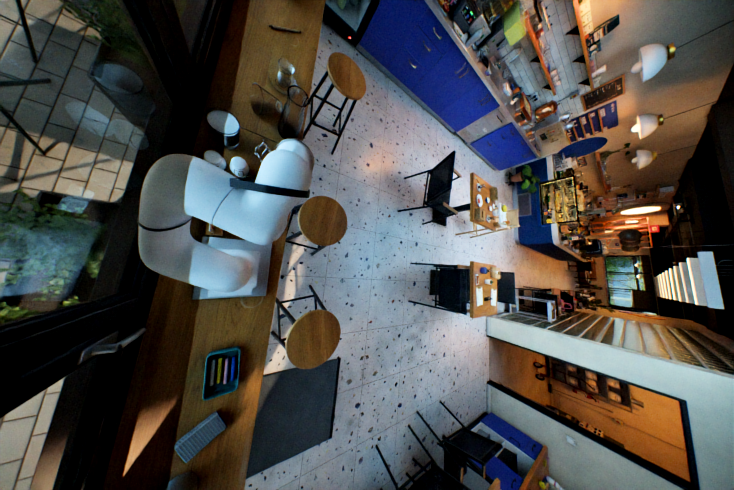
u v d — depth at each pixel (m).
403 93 2.805
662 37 2.341
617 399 4.681
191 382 0.523
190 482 0.484
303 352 0.989
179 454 0.481
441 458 2.637
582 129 3.767
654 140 3.936
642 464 2.121
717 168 4.068
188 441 0.492
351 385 1.920
